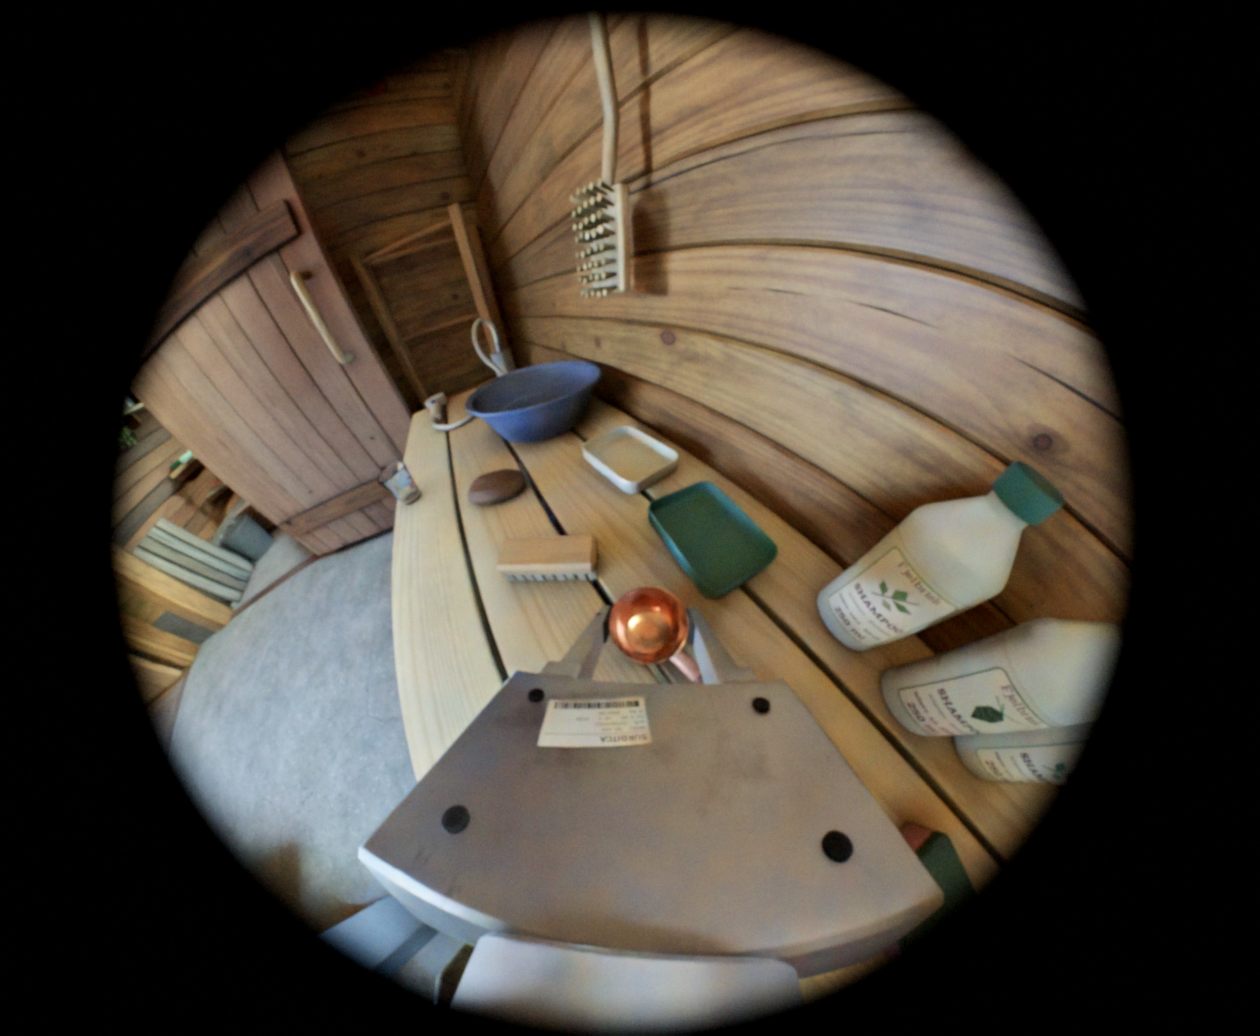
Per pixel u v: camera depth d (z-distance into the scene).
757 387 0.226
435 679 0.173
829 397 0.171
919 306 0.084
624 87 0.091
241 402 0.347
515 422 0.350
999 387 0.067
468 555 0.276
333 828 0.267
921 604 0.101
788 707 0.064
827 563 0.223
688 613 0.177
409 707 0.155
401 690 0.163
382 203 0.354
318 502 0.692
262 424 0.422
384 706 0.517
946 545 0.083
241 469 0.448
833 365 0.154
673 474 0.326
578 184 0.220
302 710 0.457
